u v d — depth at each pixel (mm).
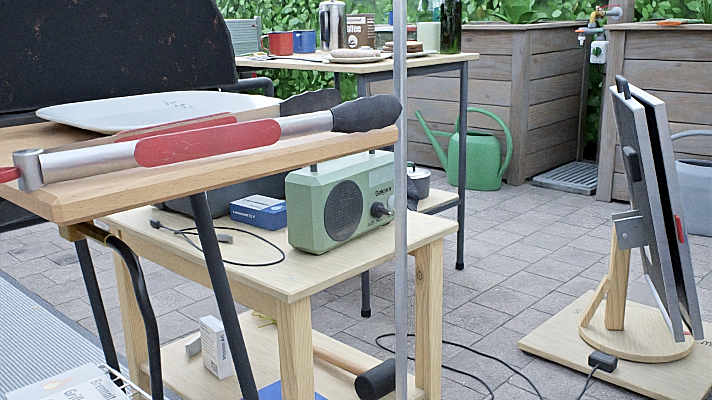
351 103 510
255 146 462
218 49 754
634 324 1739
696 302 1460
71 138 534
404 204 1006
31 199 381
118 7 660
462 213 2224
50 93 626
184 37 719
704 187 2495
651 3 3492
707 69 2603
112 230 1336
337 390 1294
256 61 2002
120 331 1897
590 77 3812
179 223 1243
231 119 506
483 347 1756
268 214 1182
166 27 702
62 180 389
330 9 2332
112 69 666
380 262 1059
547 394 1536
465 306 1999
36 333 1890
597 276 2193
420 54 1944
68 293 2166
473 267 2296
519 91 3192
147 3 681
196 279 1149
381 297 2076
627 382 1522
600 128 3535
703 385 1498
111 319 1972
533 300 2027
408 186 2104
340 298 2077
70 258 2479
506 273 2237
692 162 2636
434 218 1234
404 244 1024
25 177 377
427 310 1233
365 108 517
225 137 446
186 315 1986
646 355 1585
